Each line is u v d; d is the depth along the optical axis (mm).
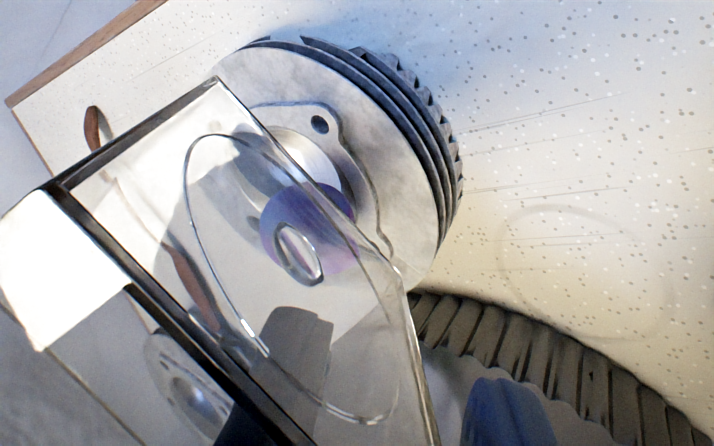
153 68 316
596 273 205
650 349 205
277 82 210
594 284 208
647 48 164
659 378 208
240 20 258
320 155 242
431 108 208
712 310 186
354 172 201
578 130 187
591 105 181
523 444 70
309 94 203
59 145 434
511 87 194
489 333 222
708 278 182
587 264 206
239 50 216
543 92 188
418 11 203
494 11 187
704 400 201
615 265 199
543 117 192
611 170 186
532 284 224
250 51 211
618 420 193
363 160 201
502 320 231
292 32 243
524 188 208
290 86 207
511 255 224
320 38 235
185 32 285
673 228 182
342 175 206
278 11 242
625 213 189
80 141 410
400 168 192
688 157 170
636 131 176
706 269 181
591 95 179
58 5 542
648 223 186
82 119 393
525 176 206
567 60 179
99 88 361
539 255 217
